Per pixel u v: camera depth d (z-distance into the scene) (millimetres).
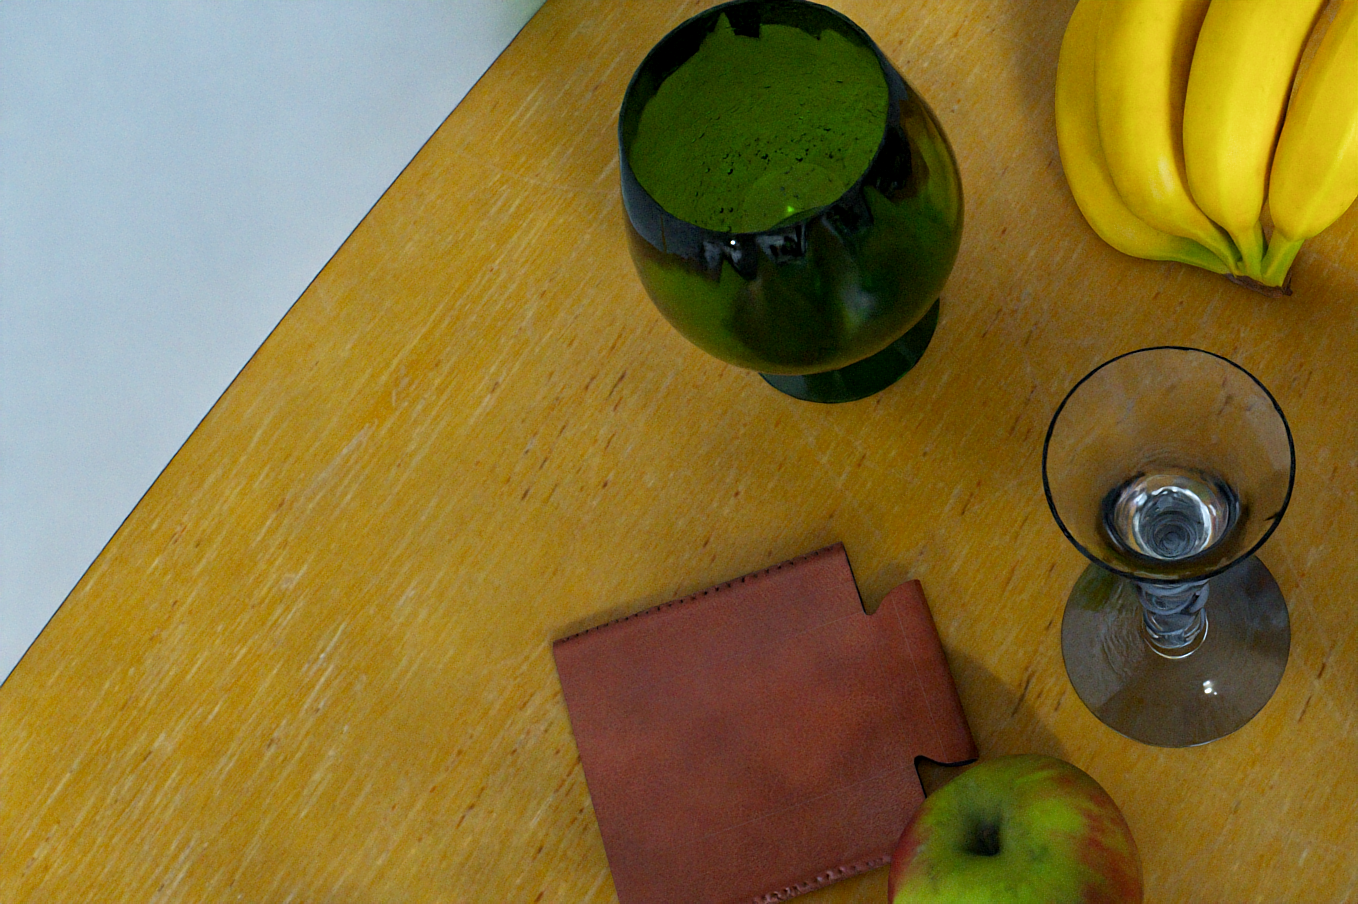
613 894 545
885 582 593
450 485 604
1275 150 598
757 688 567
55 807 548
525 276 640
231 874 542
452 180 657
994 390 624
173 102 533
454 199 654
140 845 544
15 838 543
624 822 547
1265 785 565
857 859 544
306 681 572
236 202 581
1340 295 642
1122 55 609
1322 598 593
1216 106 585
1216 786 565
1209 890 550
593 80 677
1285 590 594
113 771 555
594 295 637
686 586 591
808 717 564
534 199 654
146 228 546
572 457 610
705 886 539
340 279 638
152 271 557
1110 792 563
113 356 556
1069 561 597
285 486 602
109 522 587
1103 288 642
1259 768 568
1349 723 575
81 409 552
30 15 466
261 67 564
